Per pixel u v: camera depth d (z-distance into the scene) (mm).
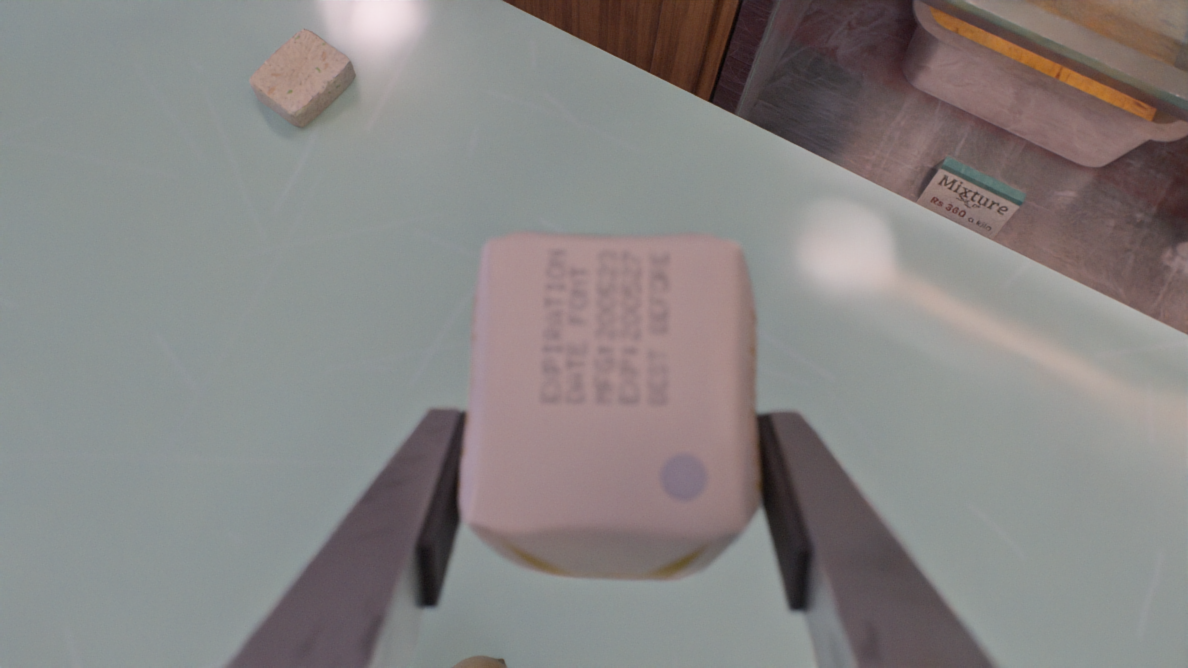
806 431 127
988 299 496
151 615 420
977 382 479
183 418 450
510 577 434
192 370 459
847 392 473
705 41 600
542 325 113
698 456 108
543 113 519
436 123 513
